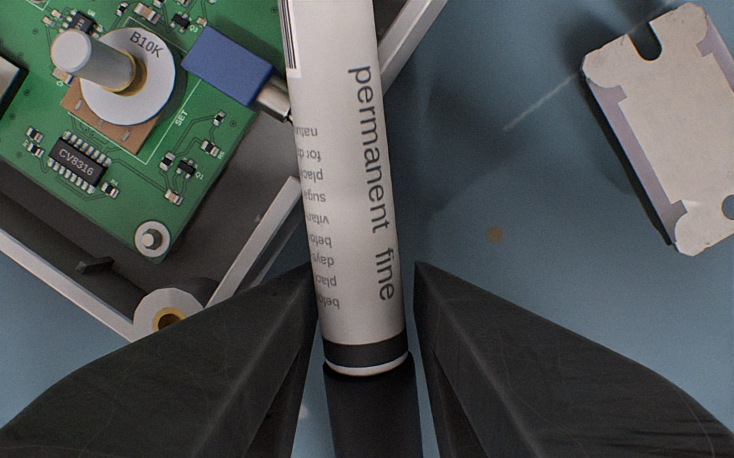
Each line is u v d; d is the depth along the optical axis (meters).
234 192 0.153
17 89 0.145
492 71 0.156
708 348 0.157
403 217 0.158
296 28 0.118
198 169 0.145
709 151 0.138
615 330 0.157
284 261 0.159
